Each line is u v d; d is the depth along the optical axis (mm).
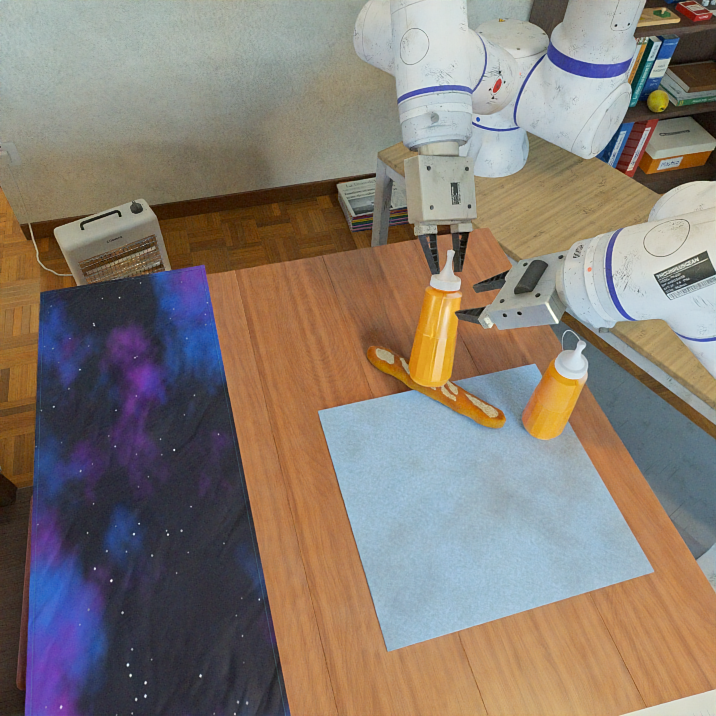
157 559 811
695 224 573
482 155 1415
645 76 2145
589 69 1144
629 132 2295
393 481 887
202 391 977
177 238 2308
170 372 997
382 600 785
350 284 1132
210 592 787
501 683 734
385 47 944
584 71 1150
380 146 2392
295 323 1071
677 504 1432
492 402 977
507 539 839
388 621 770
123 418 942
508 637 766
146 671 730
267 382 992
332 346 1042
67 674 725
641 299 615
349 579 804
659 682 740
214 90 2046
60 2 1733
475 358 1035
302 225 2374
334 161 2388
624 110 1265
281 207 2436
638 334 1161
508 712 715
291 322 1072
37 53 1817
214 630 760
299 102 2160
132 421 939
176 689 719
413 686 729
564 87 1188
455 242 873
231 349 1031
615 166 2412
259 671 733
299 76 2088
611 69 1144
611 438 947
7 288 2127
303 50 2024
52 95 1919
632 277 611
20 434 1778
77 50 1840
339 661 743
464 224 869
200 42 1917
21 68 1836
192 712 705
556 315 702
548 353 1046
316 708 712
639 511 874
